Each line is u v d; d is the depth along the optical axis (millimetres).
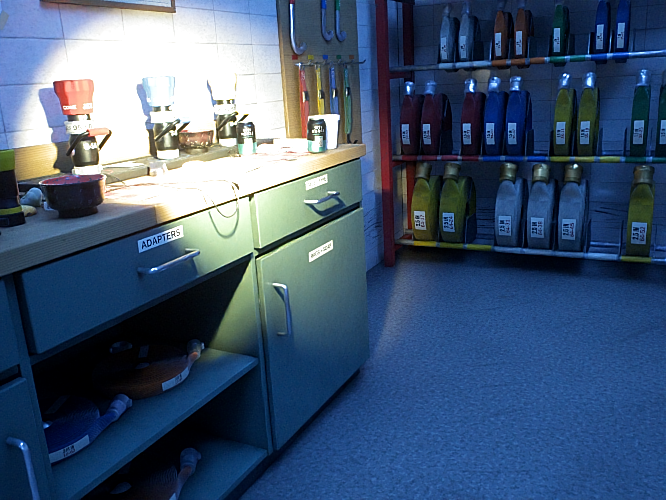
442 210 3369
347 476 1742
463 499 1622
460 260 3631
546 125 3429
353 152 2013
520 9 3004
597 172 3372
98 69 1748
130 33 1843
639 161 2922
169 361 1574
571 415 1977
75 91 1482
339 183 1949
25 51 1544
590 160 3019
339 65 3000
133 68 1863
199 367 1608
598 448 1801
